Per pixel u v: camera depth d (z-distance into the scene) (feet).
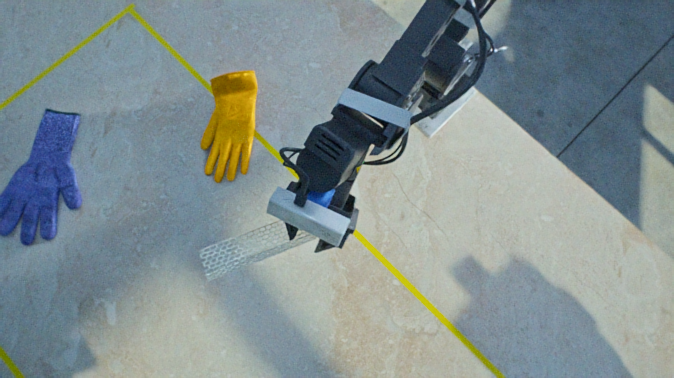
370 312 2.739
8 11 3.219
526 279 2.812
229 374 2.630
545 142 5.635
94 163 2.941
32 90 3.065
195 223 2.855
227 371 2.634
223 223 2.859
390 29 3.252
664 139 5.684
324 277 2.787
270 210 1.624
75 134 2.967
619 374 2.680
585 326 2.747
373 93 1.669
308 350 2.675
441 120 3.018
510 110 5.737
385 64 1.649
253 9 3.269
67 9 3.234
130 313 2.705
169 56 3.155
